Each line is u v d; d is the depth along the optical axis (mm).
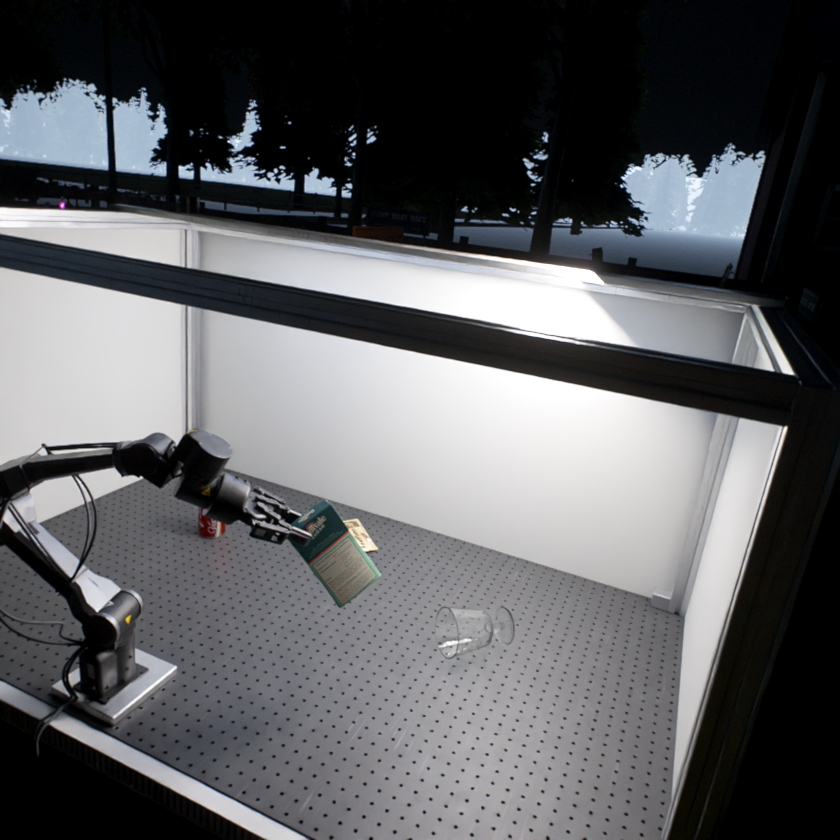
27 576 1442
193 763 1032
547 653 1379
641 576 1621
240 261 1863
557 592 1604
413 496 1827
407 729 1142
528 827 989
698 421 1478
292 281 1811
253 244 1831
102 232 1638
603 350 608
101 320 1692
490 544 1767
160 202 10795
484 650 1366
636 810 1038
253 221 10203
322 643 1332
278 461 1988
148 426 1925
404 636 1381
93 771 1799
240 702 1160
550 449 1633
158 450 1003
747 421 1241
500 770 1081
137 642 1279
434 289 1651
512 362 646
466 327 656
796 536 582
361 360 1786
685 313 1433
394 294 1698
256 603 1434
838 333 7567
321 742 1096
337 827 955
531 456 1658
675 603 1562
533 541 1714
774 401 570
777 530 595
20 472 1036
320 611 1431
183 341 1967
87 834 1634
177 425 2037
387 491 1857
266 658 1273
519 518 1714
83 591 1092
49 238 1513
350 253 1675
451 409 1714
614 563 1641
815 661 2461
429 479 1793
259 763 1045
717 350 1426
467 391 1684
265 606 1427
